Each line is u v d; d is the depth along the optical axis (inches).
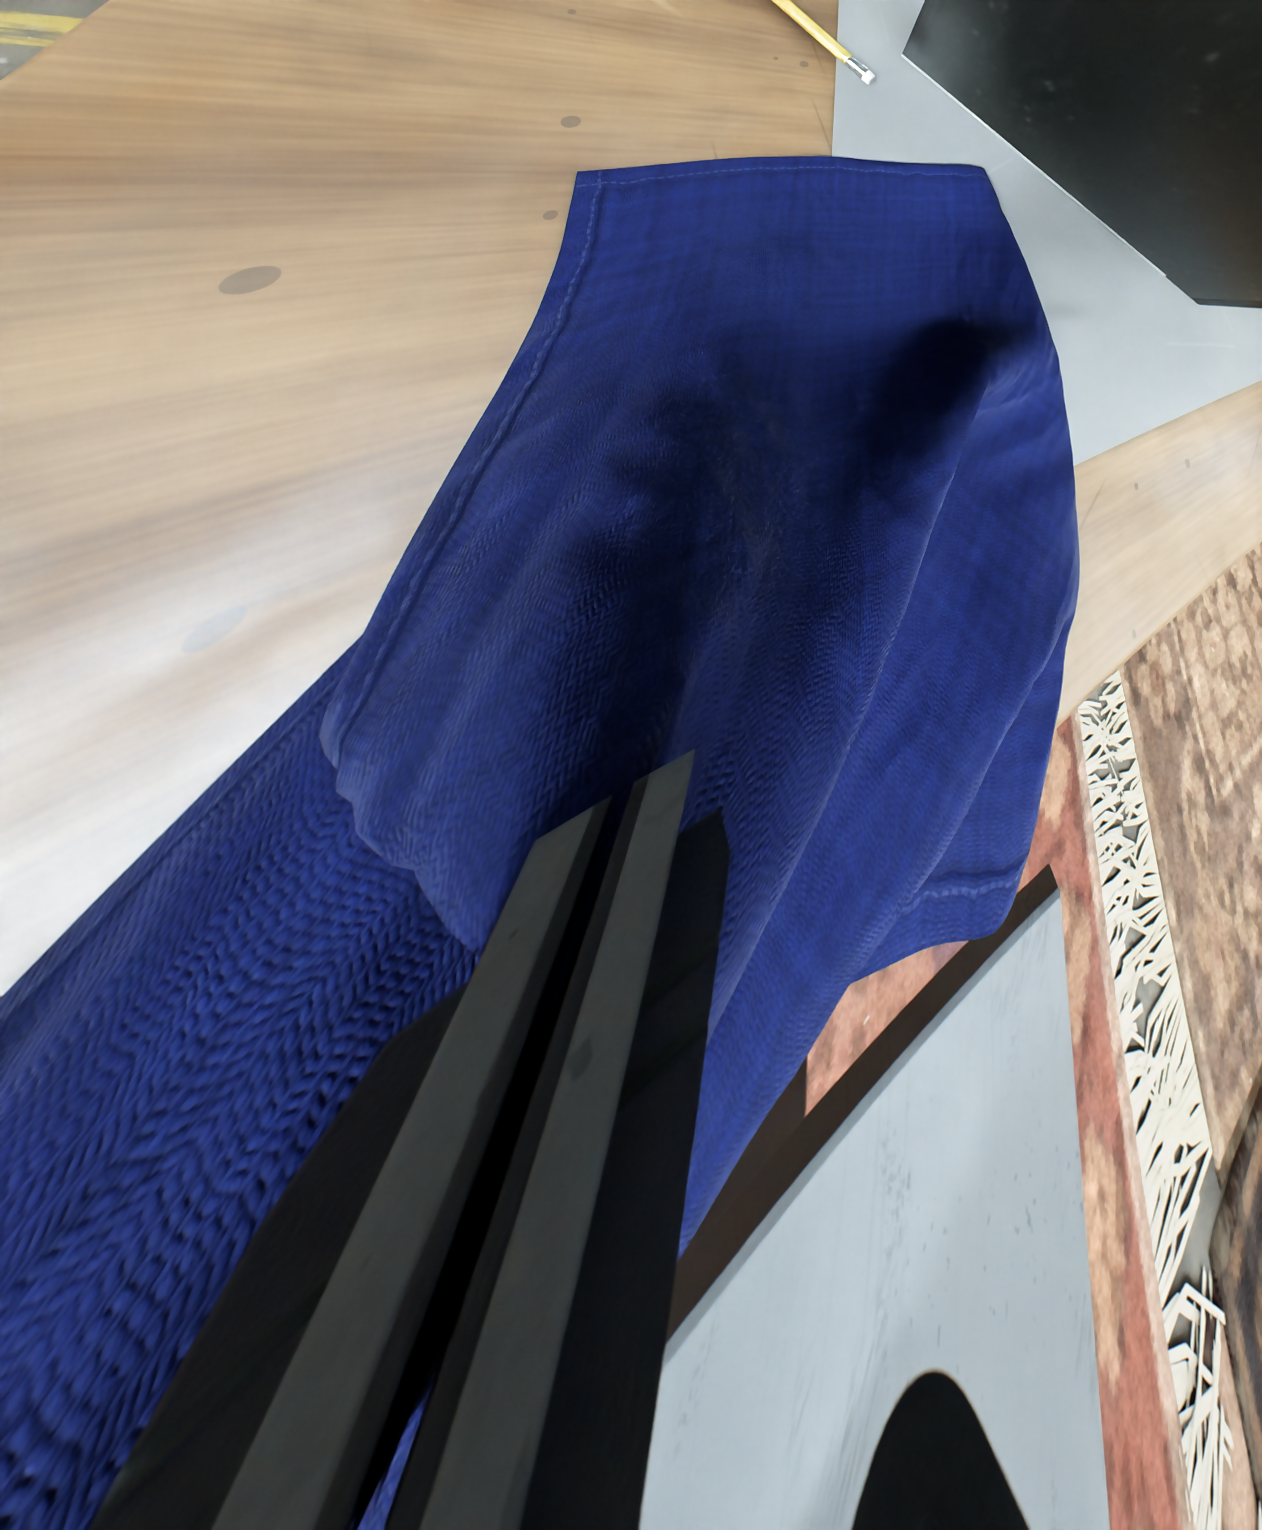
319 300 4.05
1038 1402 7.71
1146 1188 23.31
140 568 3.37
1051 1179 8.27
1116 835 26.95
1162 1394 21.99
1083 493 6.50
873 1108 7.63
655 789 2.03
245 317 3.88
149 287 3.79
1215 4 4.42
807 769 2.86
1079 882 25.44
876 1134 7.59
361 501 3.73
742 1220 7.07
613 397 3.73
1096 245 8.87
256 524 3.55
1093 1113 23.16
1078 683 5.49
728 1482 6.61
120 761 3.17
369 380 3.97
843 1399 7.02
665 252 5.13
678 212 5.46
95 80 4.14
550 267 4.74
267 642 3.42
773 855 2.63
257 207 4.14
